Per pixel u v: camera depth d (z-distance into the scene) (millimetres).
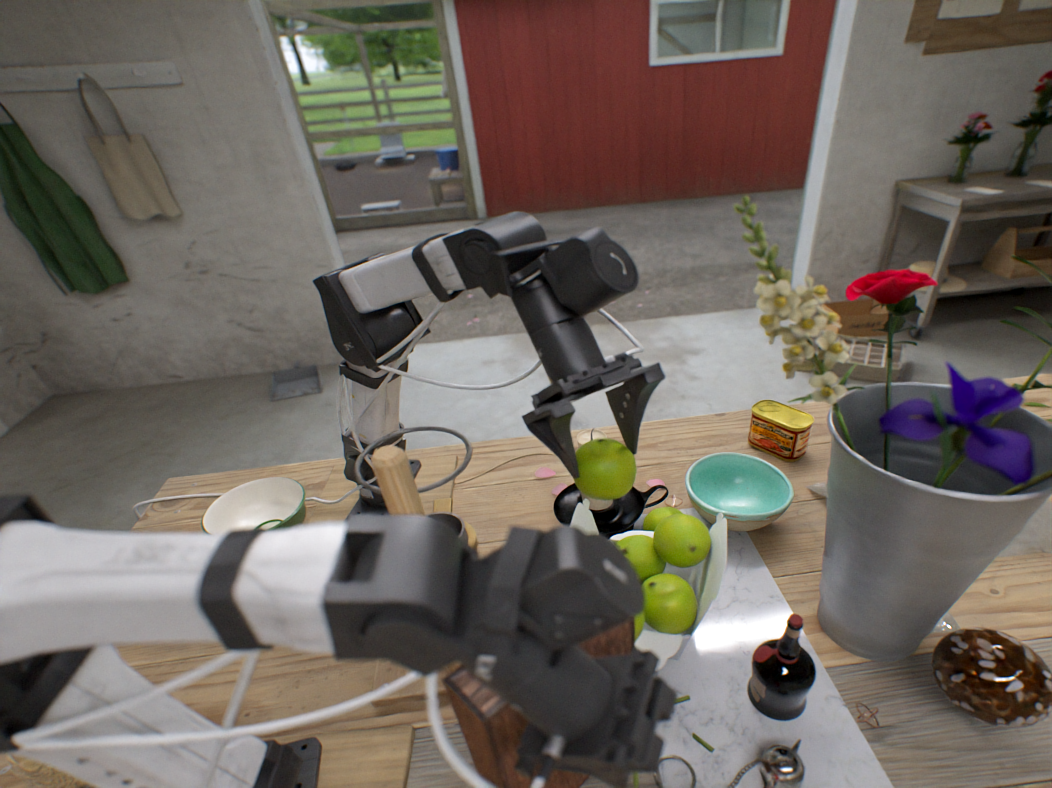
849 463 545
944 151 3085
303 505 924
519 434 2649
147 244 2885
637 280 518
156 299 3050
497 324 3728
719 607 763
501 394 2967
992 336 3148
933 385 620
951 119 2993
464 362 3302
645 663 388
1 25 2355
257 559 310
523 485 1009
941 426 401
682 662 699
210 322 3158
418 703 680
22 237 2806
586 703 361
